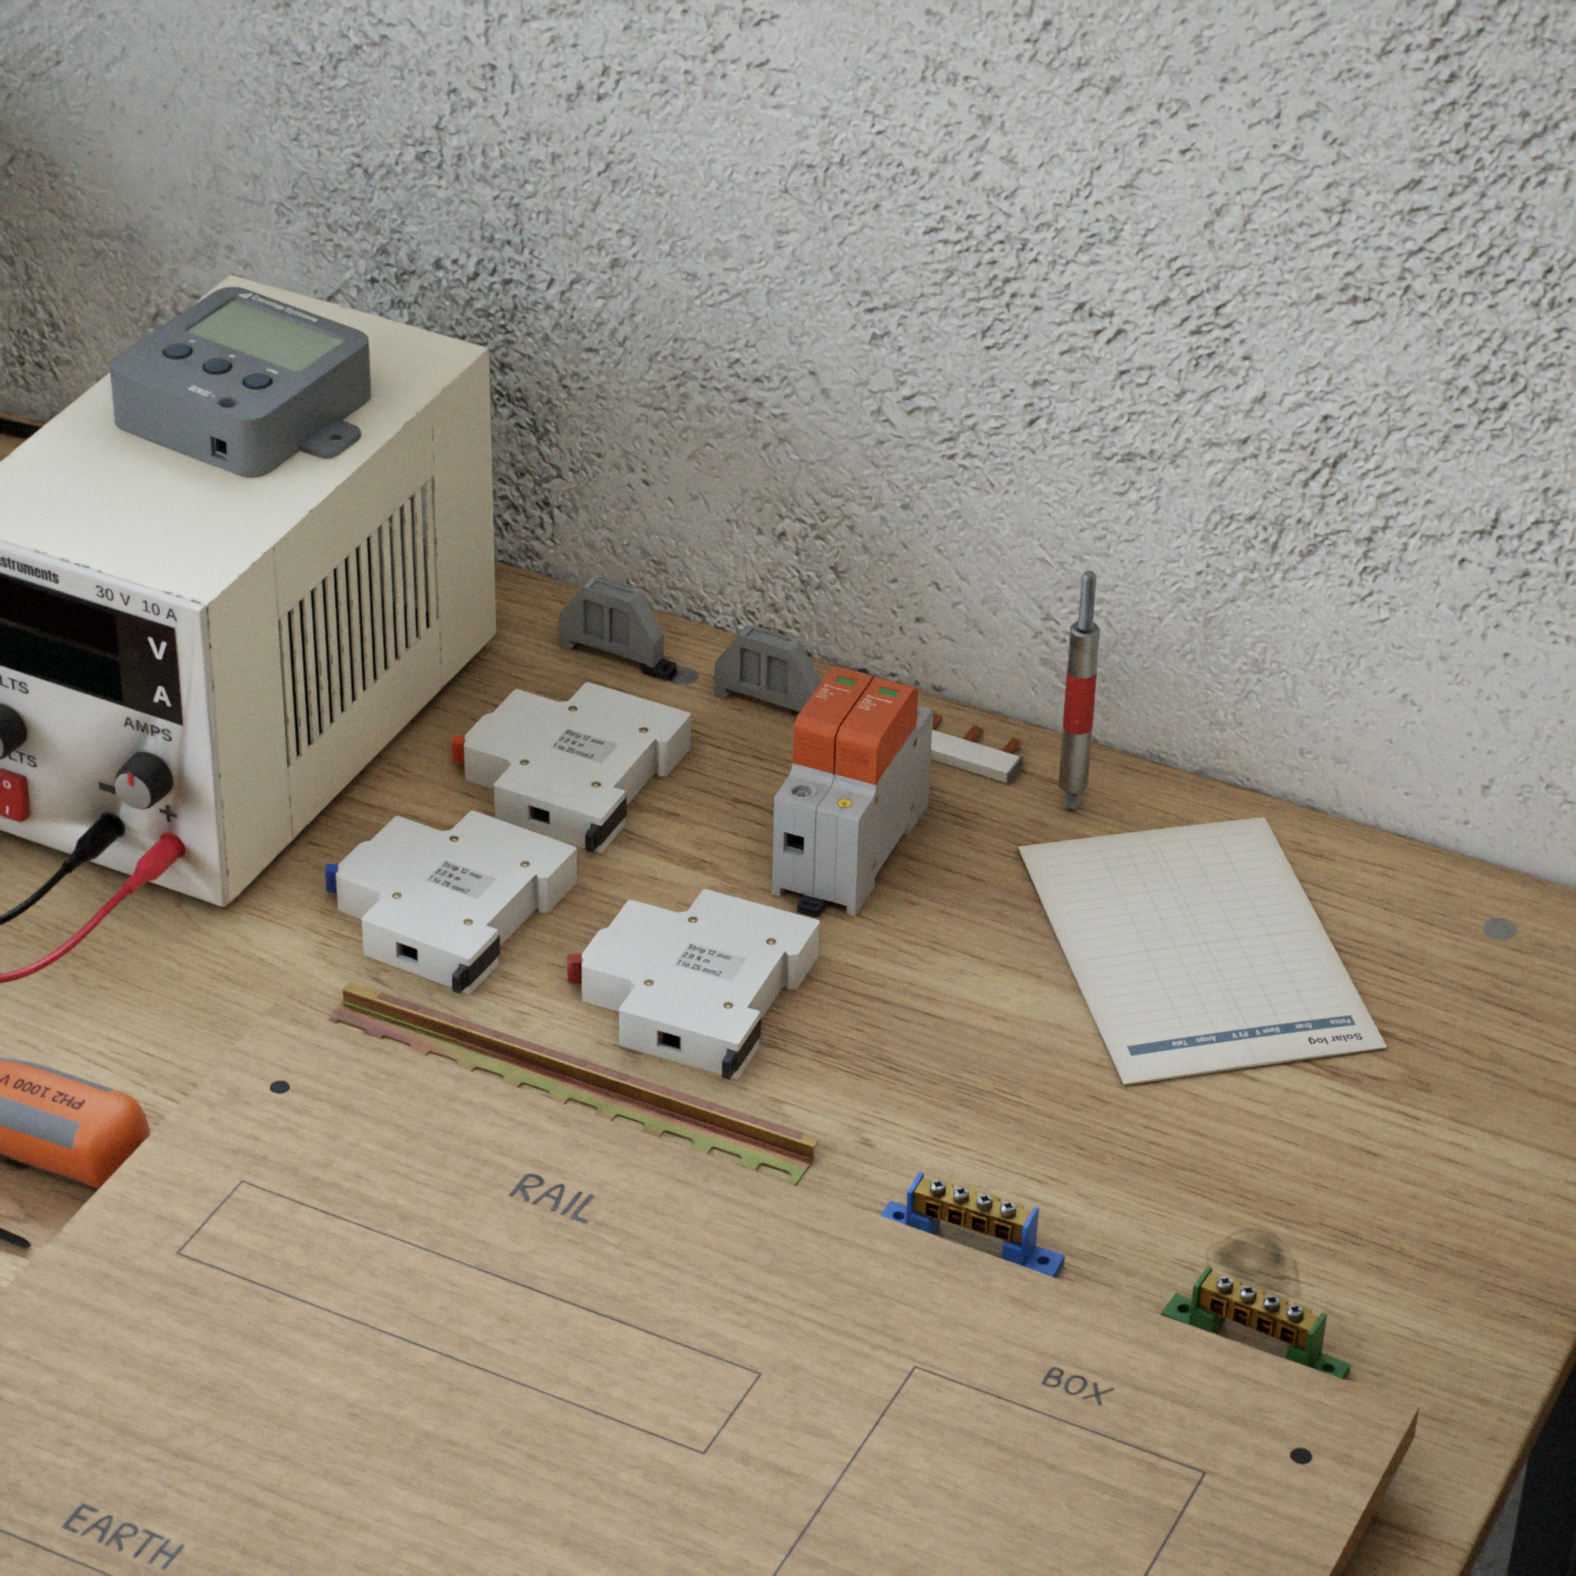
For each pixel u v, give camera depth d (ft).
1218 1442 4.580
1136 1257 4.976
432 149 5.776
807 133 5.476
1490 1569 6.349
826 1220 4.849
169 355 5.449
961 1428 4.589
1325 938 5.455
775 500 5.840
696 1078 5.216
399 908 5.380
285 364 5.448
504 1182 4.889
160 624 5.191
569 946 5.417
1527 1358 4.855
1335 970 5.403
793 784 5.435
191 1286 4.740
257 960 5.382
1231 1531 4.476
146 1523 4.453
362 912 5.444
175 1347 4.663
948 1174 5.085
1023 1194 5.059
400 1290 4.742
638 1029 5.234
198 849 5.392
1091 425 5.524
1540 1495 6.092
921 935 5.450
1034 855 5.577
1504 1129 5.172
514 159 5.721
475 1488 4.503
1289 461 5.413
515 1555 4.427
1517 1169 5.114
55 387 6.364
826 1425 4.588
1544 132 4.989
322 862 5.546
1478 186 5.069
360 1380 4.628
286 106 5.853
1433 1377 4.827
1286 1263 4.973
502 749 5.656
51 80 6.027
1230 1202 5.056
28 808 5.494
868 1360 4.669
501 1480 4.513
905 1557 4.437
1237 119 5.171
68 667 5.309
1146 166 5.267
